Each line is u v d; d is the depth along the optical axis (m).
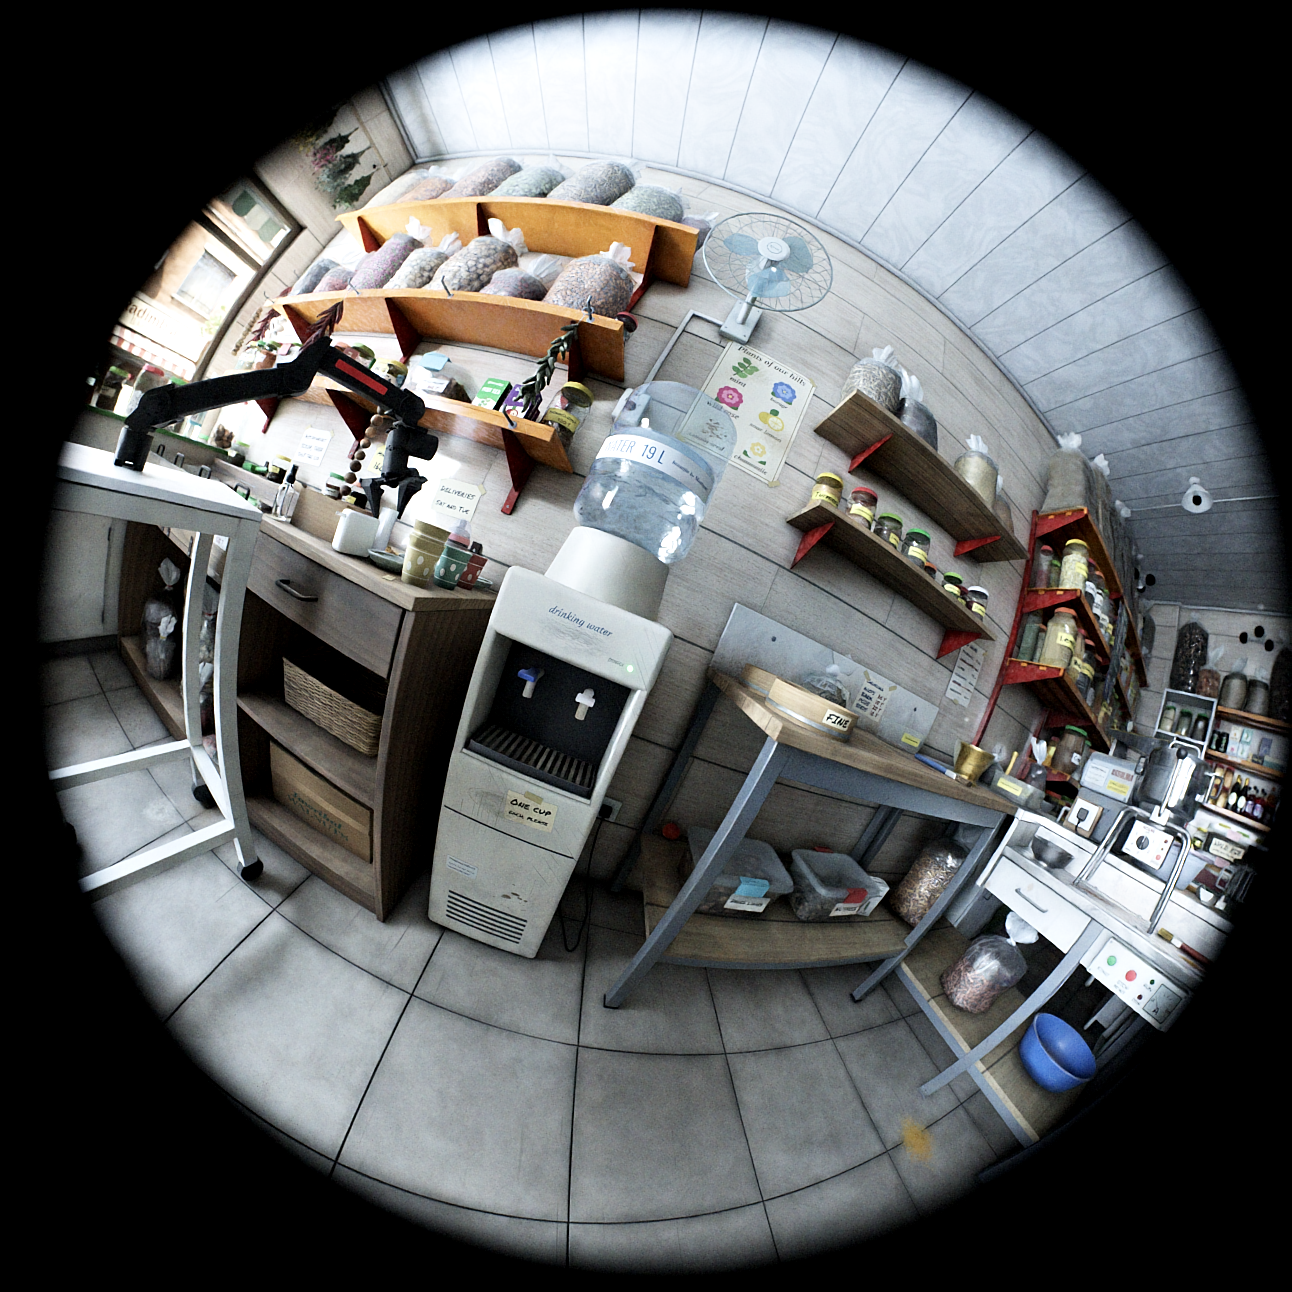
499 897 0.573
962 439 0.973
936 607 0.925
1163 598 1.019
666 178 0.680
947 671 1.076
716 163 0.591
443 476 0.811
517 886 0.573
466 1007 0.410
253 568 0.368
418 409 0.493
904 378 0.917
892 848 1.162
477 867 0.559
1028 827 0.608
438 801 0.750
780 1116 0.295
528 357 0.790
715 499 0.910
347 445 0.745
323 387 0.500
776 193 0.679
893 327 0.884
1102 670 1.021
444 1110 0.171
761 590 0.955
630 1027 0.513
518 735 0.643
